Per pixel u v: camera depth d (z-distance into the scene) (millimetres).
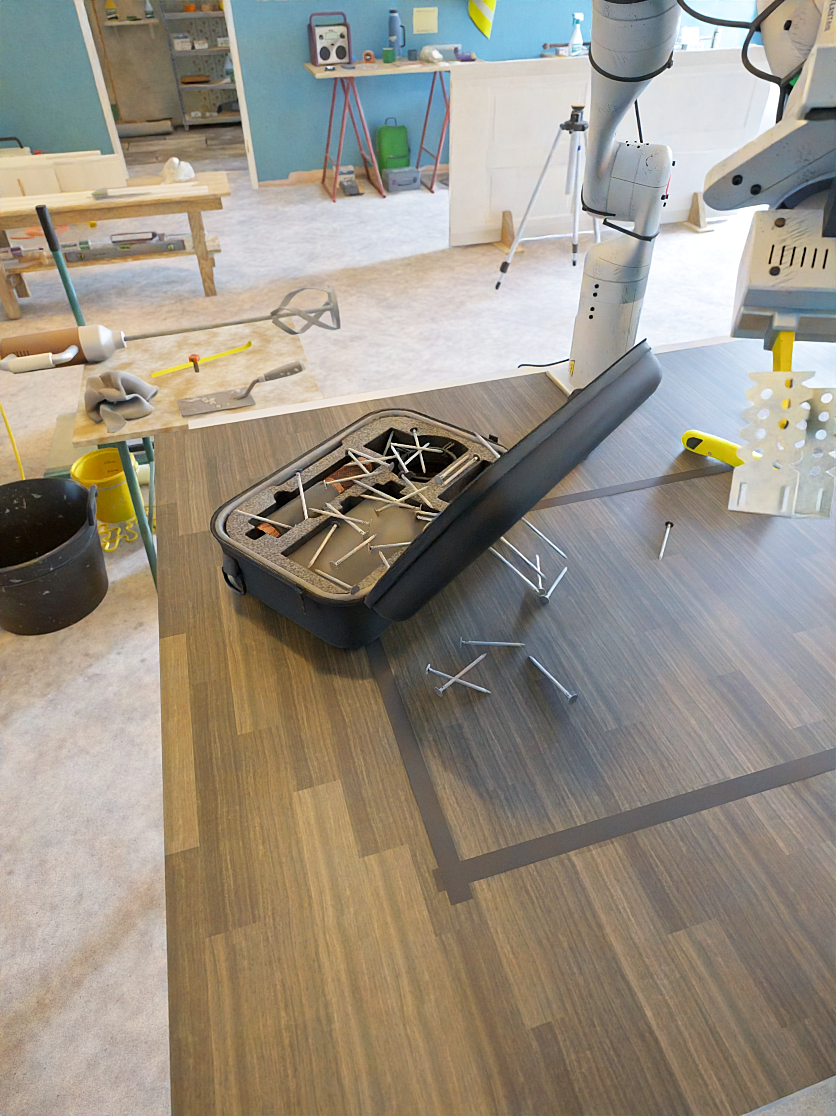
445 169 5778
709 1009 463
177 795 587
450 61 4967
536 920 507
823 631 712
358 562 689
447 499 776
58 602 1880
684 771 595
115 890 1407
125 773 1607
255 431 1028
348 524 735
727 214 4653
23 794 1571
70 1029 1226
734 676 671
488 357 3187
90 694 1780
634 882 526
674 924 503
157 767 1617
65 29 4613
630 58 738
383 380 3037
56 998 1263
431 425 866
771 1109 1125
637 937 497
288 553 700
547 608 744
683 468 936
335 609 645
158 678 1815
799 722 630
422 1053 447
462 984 476
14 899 1397
